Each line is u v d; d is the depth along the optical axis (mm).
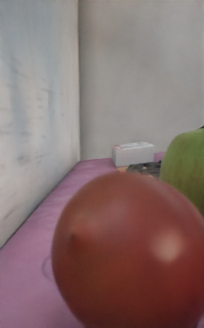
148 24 687
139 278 87
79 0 726
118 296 89
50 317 161
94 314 98
